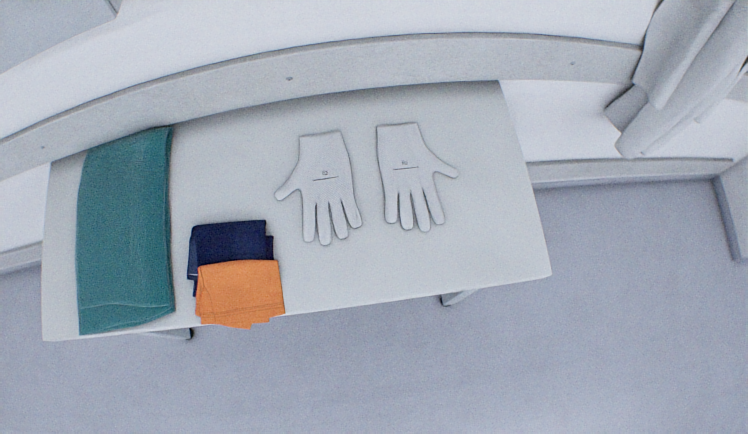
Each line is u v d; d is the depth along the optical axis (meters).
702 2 0.491
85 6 0.401
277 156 0.851
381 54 0.740
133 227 0.811
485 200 0.824
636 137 0.904
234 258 0.795
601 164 1.389
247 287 0.788
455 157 0.842
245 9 0.590
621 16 0.625
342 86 0.833
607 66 0.781
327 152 0.846
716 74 0.561
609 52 0.727
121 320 0.781
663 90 0.712
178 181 0.848
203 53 0.677
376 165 0.842
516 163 0.838
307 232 0.810
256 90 0.798
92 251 0.803
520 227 0.813
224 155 0.855
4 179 0.845
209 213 0.833
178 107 0.796
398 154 0.842
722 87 0.616
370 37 0.710
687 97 0.676
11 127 0.687
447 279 0.798
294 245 0.816
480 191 0.828
